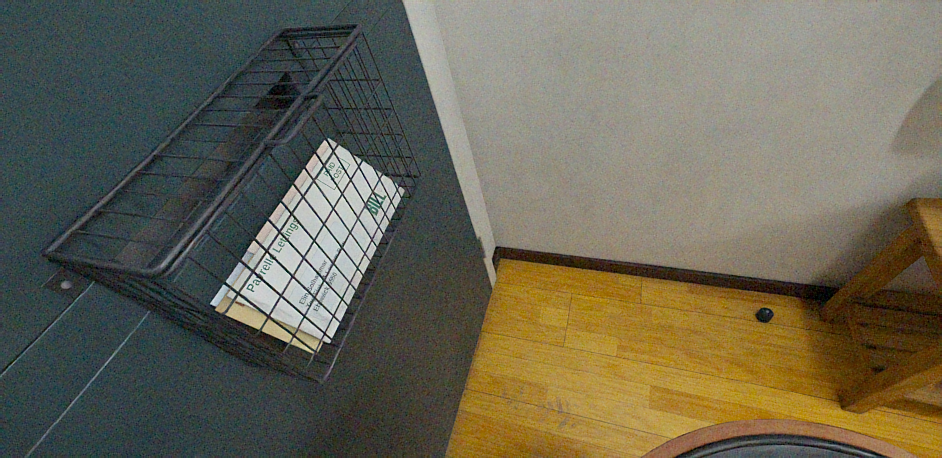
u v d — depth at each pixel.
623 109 0.898
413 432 0.920
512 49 0.857
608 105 0.901
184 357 0.388
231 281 0.420
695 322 1.243
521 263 1.491
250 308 0.420
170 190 0.359
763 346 1.167
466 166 1.112
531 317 1.357
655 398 1.140
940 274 0.773
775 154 0.886
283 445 0.529
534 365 1.260
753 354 1.160
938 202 0.844
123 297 0.334
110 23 0.308
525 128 1.017
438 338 1.002
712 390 1.125
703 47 0.751
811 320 1.186
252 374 0.467
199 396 0.408
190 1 0.359
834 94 0.759
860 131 0.801
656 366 1.189
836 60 0.715
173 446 0.390
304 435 0.565
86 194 0.305
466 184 1.070
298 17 0.473
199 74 0.372
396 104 0.698
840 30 0.680
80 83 0.295
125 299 0.336
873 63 0.706
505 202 1.272
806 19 0.678
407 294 0.818
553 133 1.005
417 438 0.946
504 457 1.124
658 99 0.857
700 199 1.044
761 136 0.861
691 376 1.156
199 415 0.411
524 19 0.799
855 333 1.038
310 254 0.467
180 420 0.393
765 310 1.187
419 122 0.785
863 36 0.679
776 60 0.737
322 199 0.497
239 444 0.462
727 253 1.179
